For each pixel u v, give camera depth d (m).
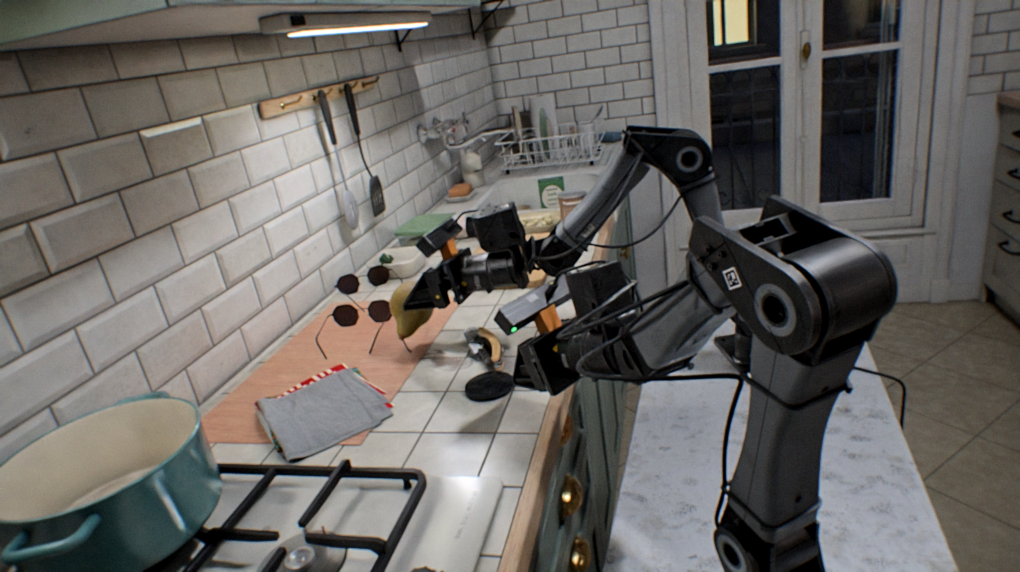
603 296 0.716
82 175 0.877
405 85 1.965
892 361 2.479
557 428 0.883
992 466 1.884
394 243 1.816
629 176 0.893
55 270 0.833
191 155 1.079
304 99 1.399
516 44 2.856
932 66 2.555
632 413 2.427
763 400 0.486
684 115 2.843
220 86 1.163
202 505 0.700
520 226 1.035
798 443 0.500
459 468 0.814
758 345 0.474
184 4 0.655
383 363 1.119
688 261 0.519
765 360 0.471
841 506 0.751
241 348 1.176
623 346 0.660
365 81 1.683
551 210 1.796
